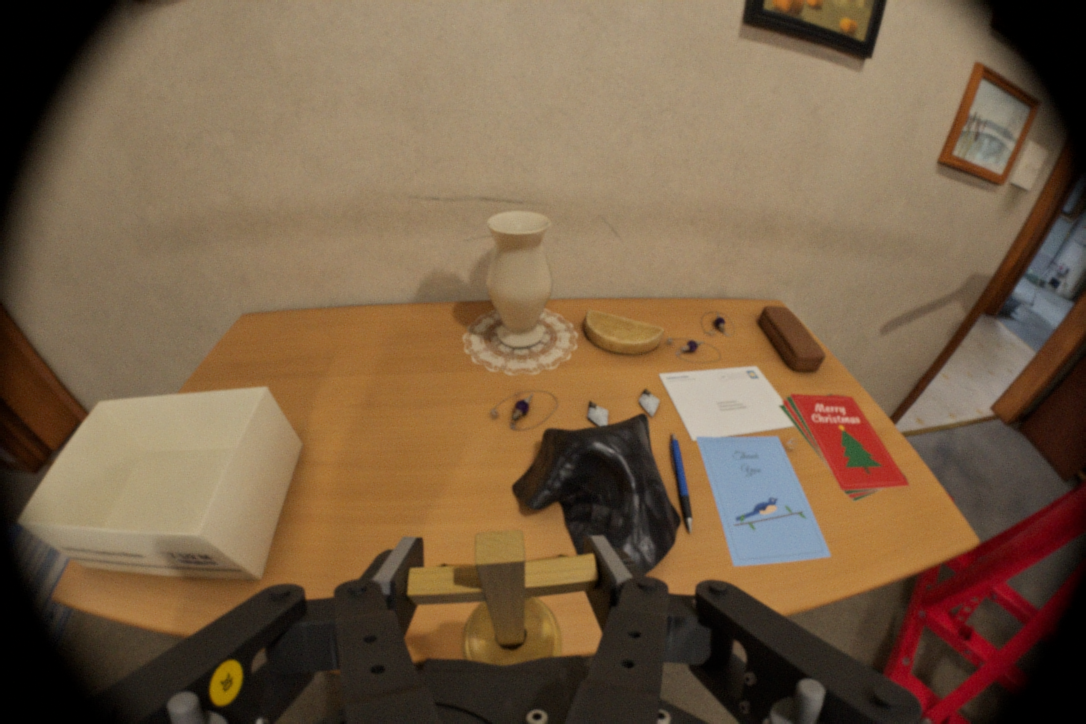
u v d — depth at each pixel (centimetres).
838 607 92.9
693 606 8.8
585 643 30.0
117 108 39.9
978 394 168.1
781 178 62.2
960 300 85.6
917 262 76.1
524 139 55.9
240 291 67.3
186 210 54.5
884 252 73.9
